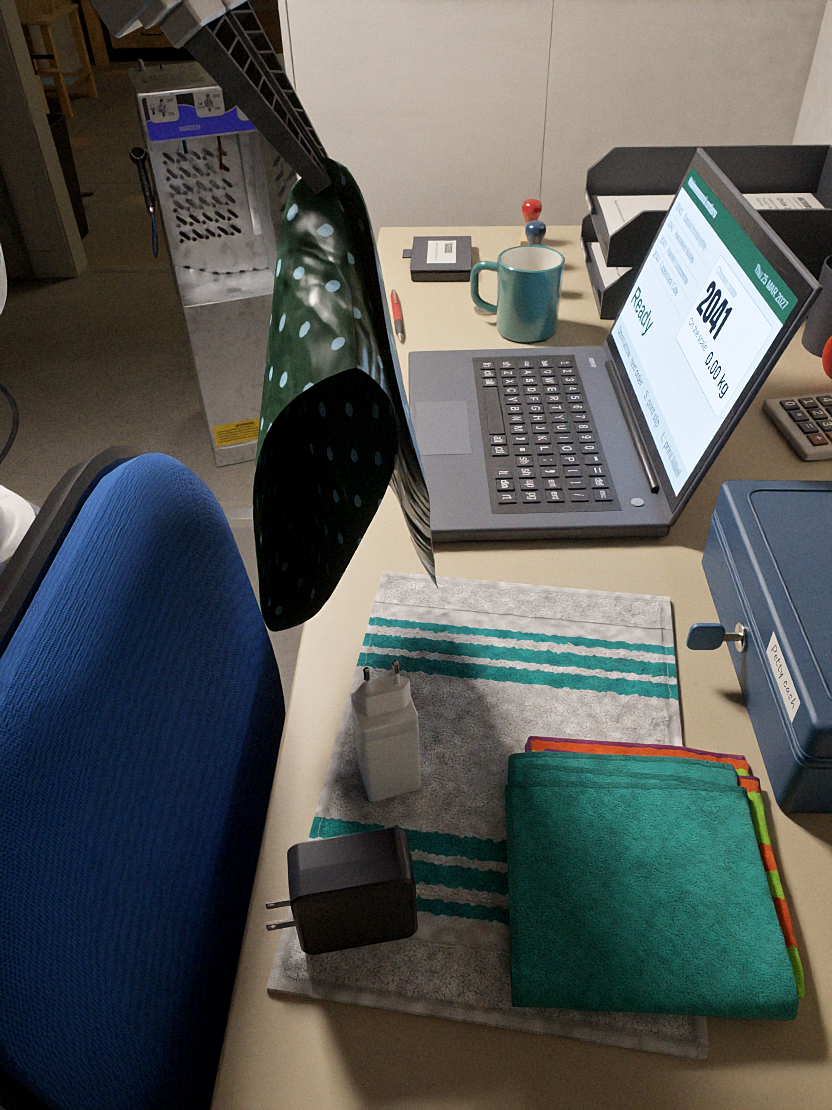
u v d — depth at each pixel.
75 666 0.425
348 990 0.481
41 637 0.422
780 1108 0.437
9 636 0.429
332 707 0.638
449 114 1.387
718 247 0.779
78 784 0.408
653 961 0.471
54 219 2.924
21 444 2.258
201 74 1.772
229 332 1.944
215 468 2.155
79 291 2.972
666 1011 0.457
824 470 0.846
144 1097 0.461
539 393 0.932
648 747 0.594
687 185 0.873
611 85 1.350
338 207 0.441
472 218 1.495
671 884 0.504
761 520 0.650
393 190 1.469
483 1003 0.475
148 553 0.506
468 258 1.211
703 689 0.643
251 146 1.908
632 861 0.516
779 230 1.018
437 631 0.688
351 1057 0.459
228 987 0.568
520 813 0.544
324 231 0.435
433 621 0.697
